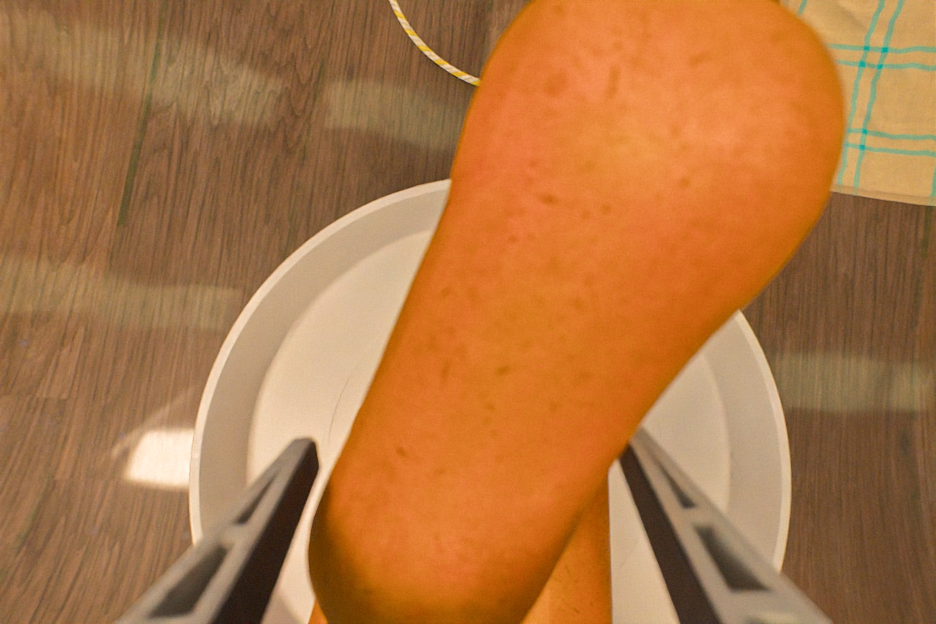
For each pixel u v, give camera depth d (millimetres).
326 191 233
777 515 204
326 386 220
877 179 247
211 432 198
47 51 232
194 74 235
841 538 230
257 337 207
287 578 211
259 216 230
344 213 232
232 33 238
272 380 219
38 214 225
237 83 235
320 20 241
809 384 236
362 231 212
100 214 226
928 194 247
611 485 222
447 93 241
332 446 217
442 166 237
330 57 239
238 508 84
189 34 236
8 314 220
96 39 234
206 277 226
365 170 235
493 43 244
